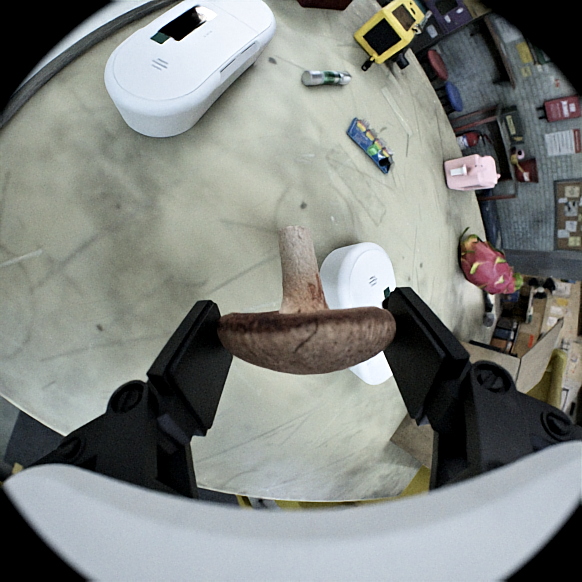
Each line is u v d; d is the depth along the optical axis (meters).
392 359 0.077
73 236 0.089
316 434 0.210
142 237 0.111
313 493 0.232
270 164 0.142
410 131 0.215
